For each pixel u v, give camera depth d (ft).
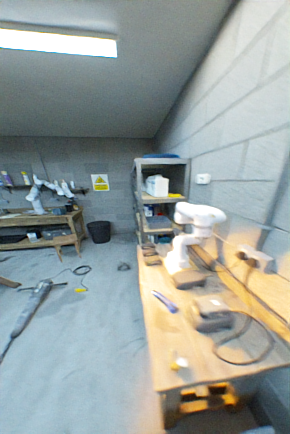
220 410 2.629
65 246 9.432
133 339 3.833
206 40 2.688
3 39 2.401
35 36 2.416
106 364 3.323
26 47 2.544
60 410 2.668
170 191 6.227
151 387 2.939
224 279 2.768
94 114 5.573
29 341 3.837
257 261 1.965
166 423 2.275
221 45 2.435
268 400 2.186
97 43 2.548
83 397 2.822
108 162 9.067
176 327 1.944
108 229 9.653
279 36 1.574
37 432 2.438
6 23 2.312
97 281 6.078
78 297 5.260
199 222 1.996
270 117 1.751
